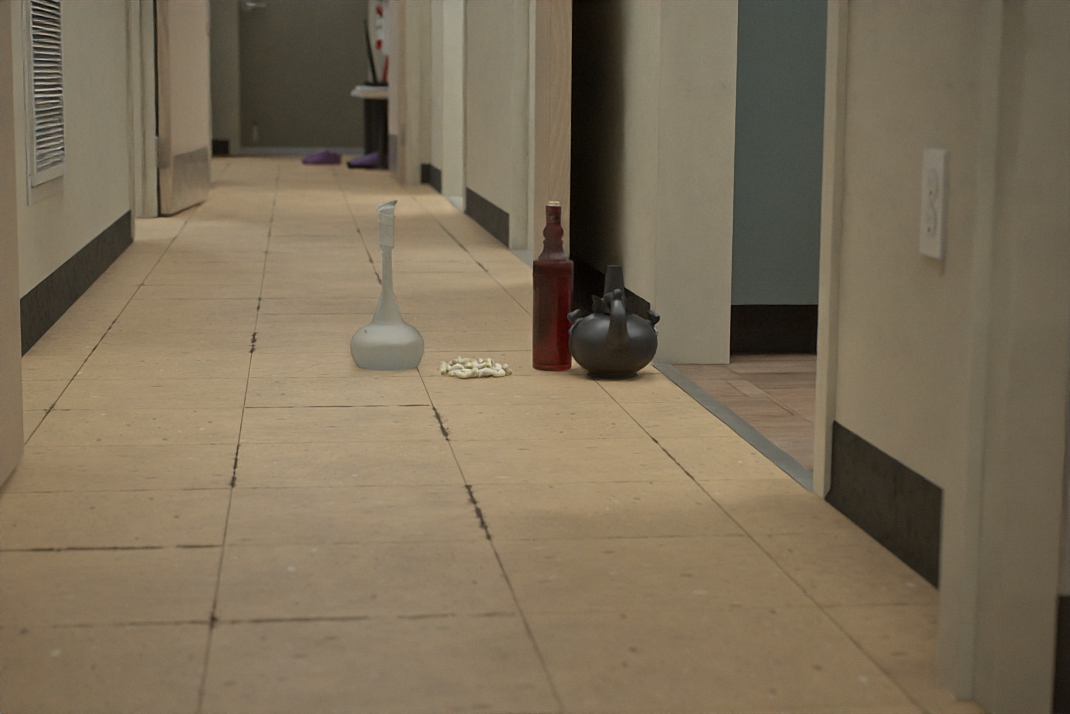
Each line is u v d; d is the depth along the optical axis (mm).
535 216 4713
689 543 2180
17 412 2533
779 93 3576
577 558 2108
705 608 1913
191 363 3509
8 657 1731
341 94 12903
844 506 2340
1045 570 1575
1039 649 1585
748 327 3707
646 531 2237
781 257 3623
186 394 3168
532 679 1682
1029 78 1513
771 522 2288
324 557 2102
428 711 1594
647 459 2661
